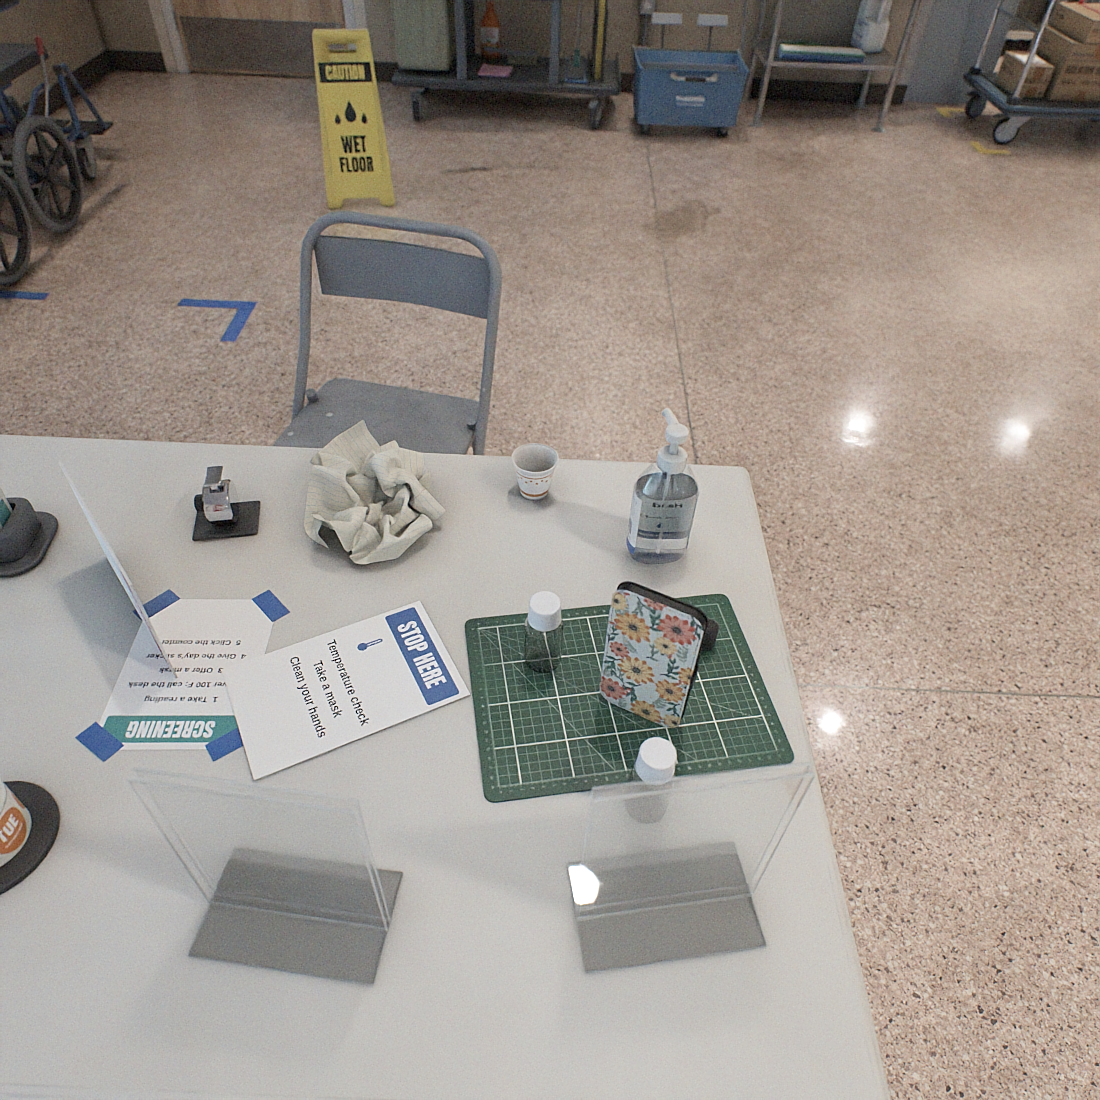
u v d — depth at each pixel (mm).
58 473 1042
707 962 650
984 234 3424
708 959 652
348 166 3328
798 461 2302
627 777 761
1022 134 4336
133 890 676
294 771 757
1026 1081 1245
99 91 4359
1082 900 1445
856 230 3412
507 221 3367
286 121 4124
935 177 3862
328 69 3150
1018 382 2627
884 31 4189
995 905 1434
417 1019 615
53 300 2801
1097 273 3199
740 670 853
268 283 2933
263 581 923
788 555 2035
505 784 752
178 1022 609
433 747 780
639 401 2485
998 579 1999
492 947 653
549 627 794
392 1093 581
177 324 2716
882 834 1521
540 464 1039
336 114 3229
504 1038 608
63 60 4174
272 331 2704
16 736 774
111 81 4484
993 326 2878
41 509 995
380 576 934
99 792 736
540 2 4333
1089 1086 1243
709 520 1018
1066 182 3869
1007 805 1570
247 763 761
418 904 675
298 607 897
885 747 1653
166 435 2296
